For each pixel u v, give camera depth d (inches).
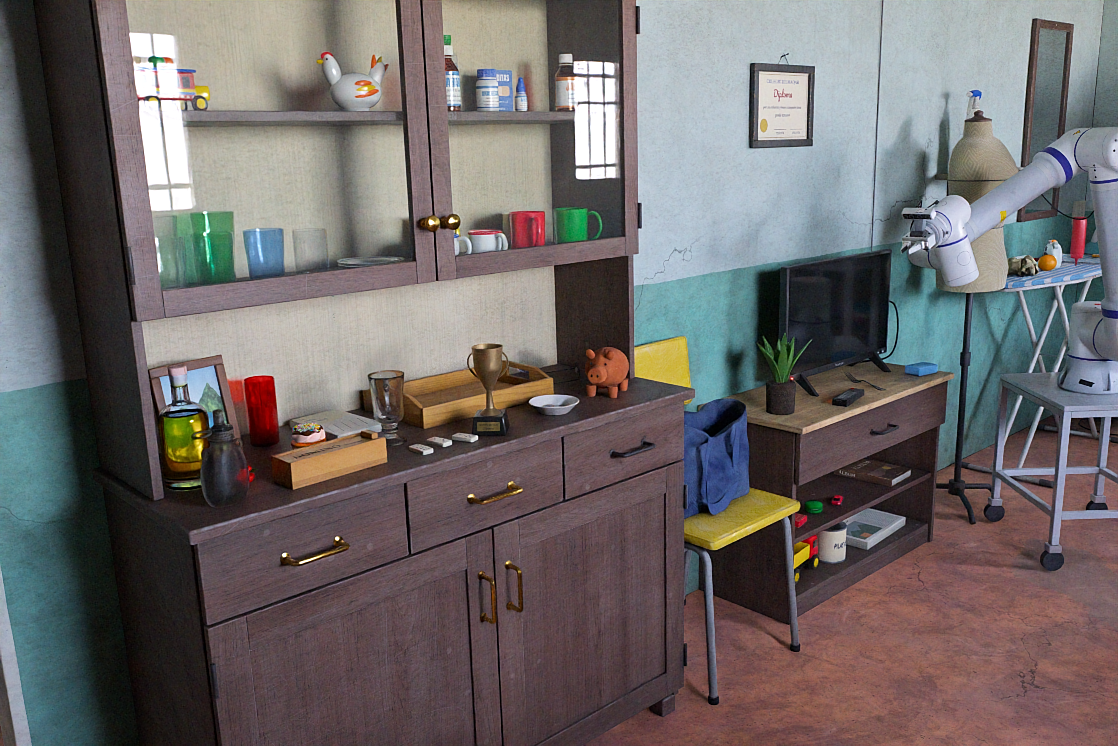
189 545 60.76
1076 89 181.11
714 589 122.53
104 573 73.47
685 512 100.25
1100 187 115.97
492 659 78.48
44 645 71.31
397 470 69.02
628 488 86.60
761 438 112.89
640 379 93.66
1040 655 106.58
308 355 81.84
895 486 129.89
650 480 88.48
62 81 62.92
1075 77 179.94
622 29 85.32
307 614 66.17
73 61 60.76
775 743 92.37
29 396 68.06
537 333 98.91
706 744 92.57
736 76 114.56
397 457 71.95
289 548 64.45
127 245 59.92
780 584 114.62
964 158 133.55
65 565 71.51
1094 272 158.09
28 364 67.70
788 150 123.53
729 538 96.70
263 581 63.52
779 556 114.00
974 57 152.82
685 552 117.89
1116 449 174.68
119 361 64.39
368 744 71.67
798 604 116.28
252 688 64.17
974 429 173.38
